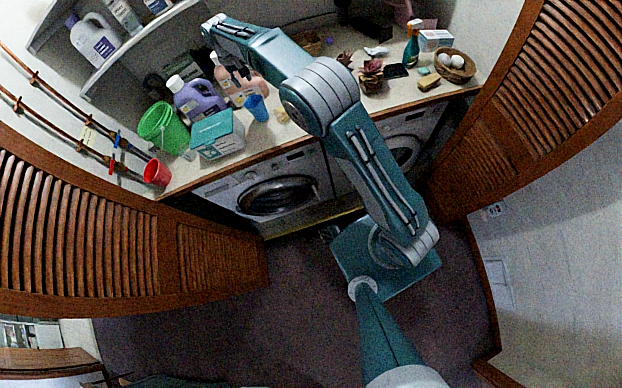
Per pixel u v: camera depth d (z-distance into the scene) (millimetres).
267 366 1183
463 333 1016
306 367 1147
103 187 396
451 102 1031
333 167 1046
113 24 515
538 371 369
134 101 825
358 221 650
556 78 244
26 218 149
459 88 683
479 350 919
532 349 500
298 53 268
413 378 74
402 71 737
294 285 1386
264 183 950
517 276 745
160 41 748
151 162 722
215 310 1398
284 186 967
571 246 378
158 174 691
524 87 371
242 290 1013
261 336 1280
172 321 1403
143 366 1233
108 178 595
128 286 395
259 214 1227
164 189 765
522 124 435
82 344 1357
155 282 503
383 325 182
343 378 1073
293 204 1295
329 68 251
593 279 228
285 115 762
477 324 1010
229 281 934
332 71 251
